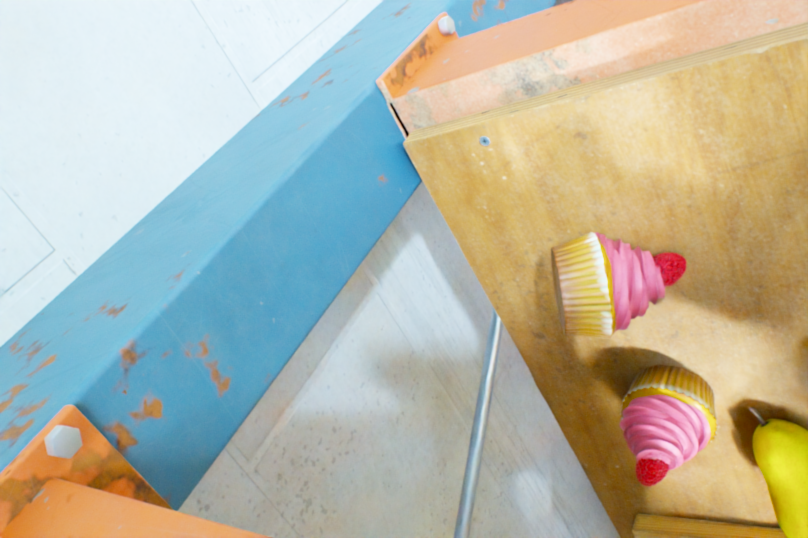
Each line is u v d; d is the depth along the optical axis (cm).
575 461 103.3
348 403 70.4
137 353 35.6
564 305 44.7
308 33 71.7
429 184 52.7
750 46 37.9
